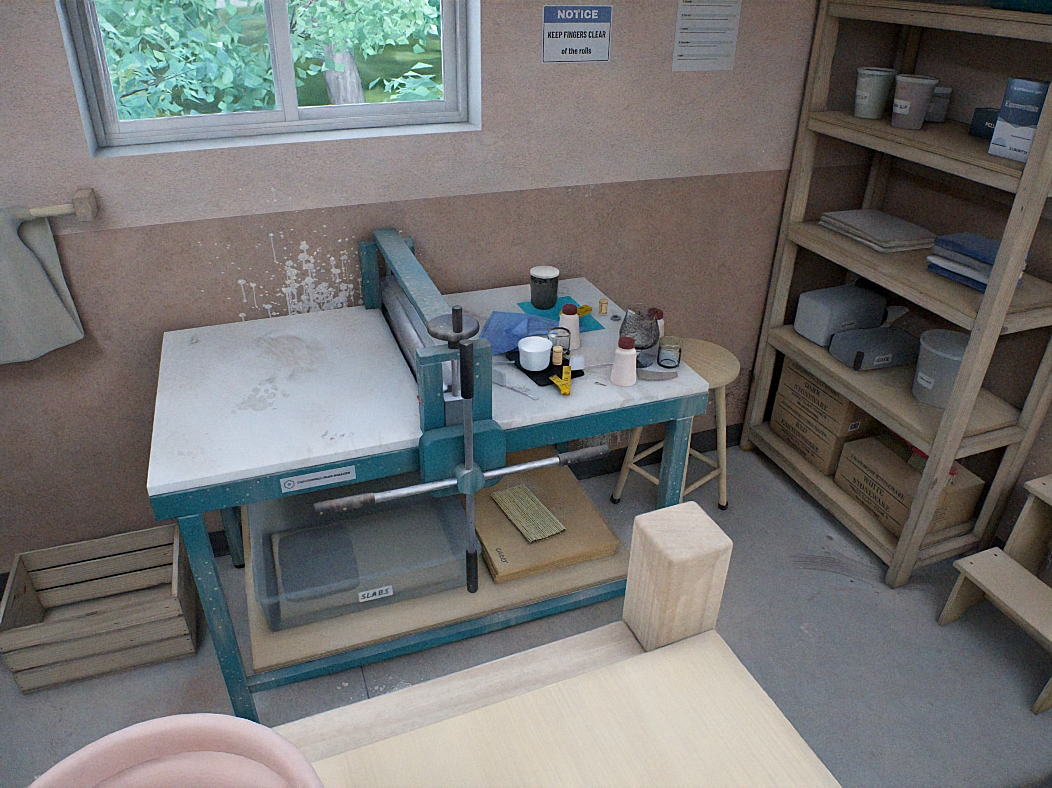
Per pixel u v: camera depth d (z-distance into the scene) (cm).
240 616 220.9
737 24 217.5
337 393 170.8
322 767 32.5
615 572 204.9
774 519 263.3
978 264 199.5
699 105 226.1
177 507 143.2
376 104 208.9
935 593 231.7
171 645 202.5
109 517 223.4
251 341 193.3
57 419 203.7
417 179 207.3
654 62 214.6
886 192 261.4
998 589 200.3
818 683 202.2
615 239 238.7
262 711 192.5
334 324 202.8
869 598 230.0
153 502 140.9
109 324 196.6
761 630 218.9
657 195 236.2
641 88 217.1
